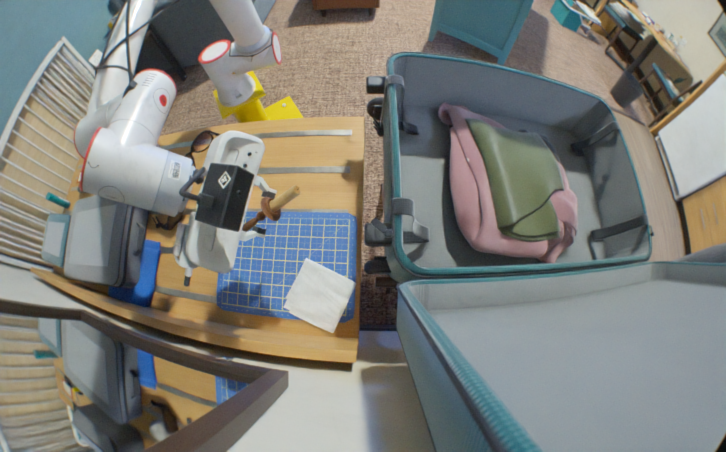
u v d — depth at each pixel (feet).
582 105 1.532
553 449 0.203
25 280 1.088
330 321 1.584
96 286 1.698
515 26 3.114
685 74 2.272
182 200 0.888
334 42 4.587
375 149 3.831
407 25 4.725
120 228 1.512
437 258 1.650
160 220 1.844
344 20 4.833
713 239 1.829
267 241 1.754
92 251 1.470
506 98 1.713
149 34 3.022
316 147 1.944
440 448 0.278
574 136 1.888
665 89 2.873
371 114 1.974
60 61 1.594
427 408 0.387
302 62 4.443
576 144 1.736
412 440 0.527
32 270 1.350
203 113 4.236
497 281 1.032
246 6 1.497
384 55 4.417
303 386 0.950
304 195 1.842
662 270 0.899
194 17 3.231
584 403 0.276
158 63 4.094
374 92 1.554
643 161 3.706
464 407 0.236
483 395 0.224
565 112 1.684
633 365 0.307
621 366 0.330
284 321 1.615
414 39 4.563
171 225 1.754
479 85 1.638
